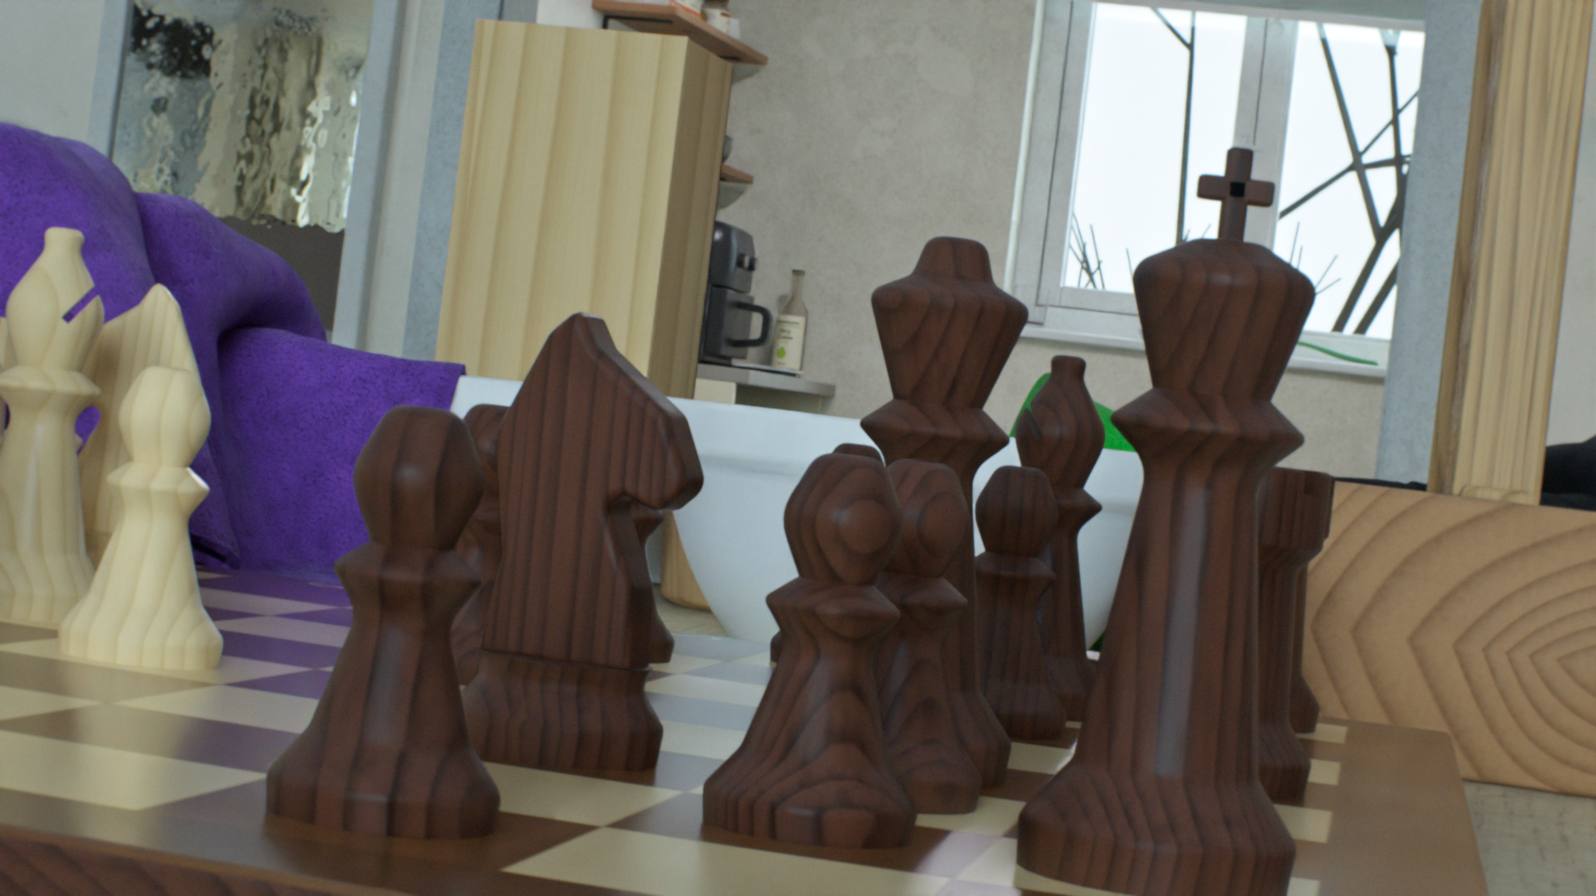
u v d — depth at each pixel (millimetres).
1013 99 6805
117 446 535
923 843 354
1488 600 644
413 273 3220
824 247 6912
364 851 298
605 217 1127
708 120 1165
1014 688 497
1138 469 719
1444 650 648
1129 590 342
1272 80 6767
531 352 1133
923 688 387
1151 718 336
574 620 393
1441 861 392
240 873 280
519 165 1135
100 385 534
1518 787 641
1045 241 6910
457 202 1140
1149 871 330
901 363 422
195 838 292
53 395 493
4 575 489
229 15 3273
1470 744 645
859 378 6886
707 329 6278
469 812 314
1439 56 2947
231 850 288
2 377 494
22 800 301
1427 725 648
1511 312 926
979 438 419
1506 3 928
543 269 1132
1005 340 421
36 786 312
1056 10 6896
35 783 314
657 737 395
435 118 3215
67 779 320
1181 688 336
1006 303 419
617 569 391
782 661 351
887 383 6869
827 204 6912
